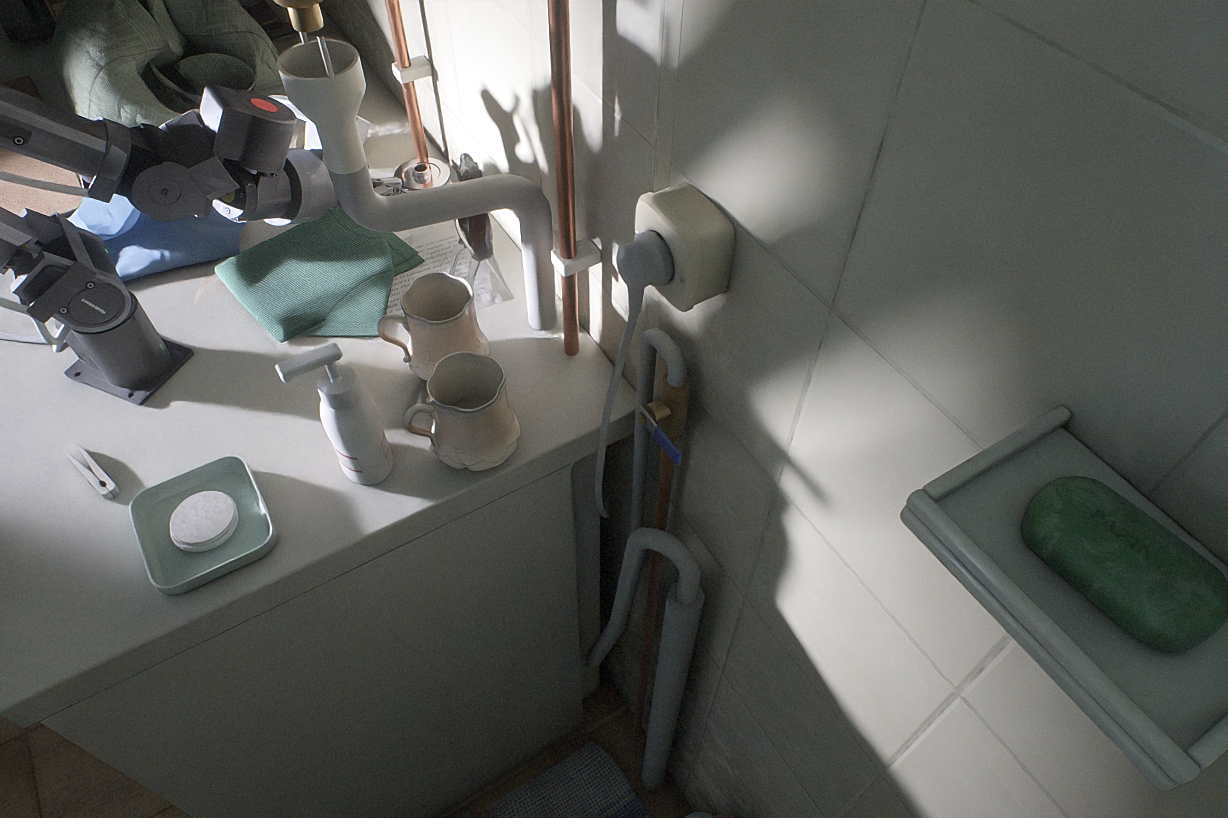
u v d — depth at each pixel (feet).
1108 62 1.019
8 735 4.844
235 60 3.604
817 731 2.659
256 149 2.467
